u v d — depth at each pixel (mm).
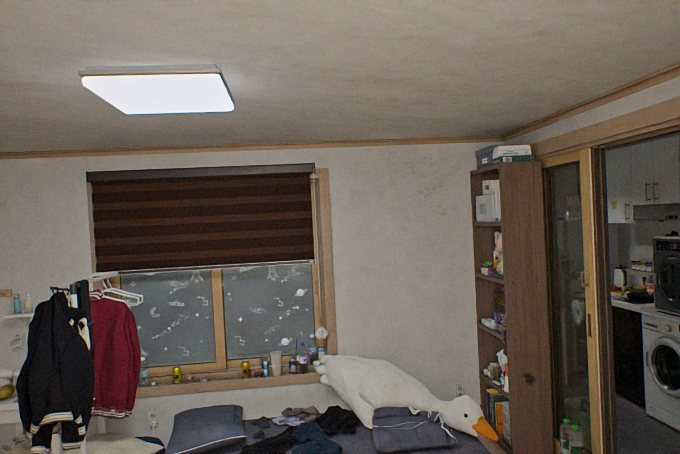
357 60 1902
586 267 2991
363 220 3871
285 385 3827
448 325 3953
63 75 1903
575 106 2926
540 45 1836
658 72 2267
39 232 3628
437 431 3067
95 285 3659
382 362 3656
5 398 2967
